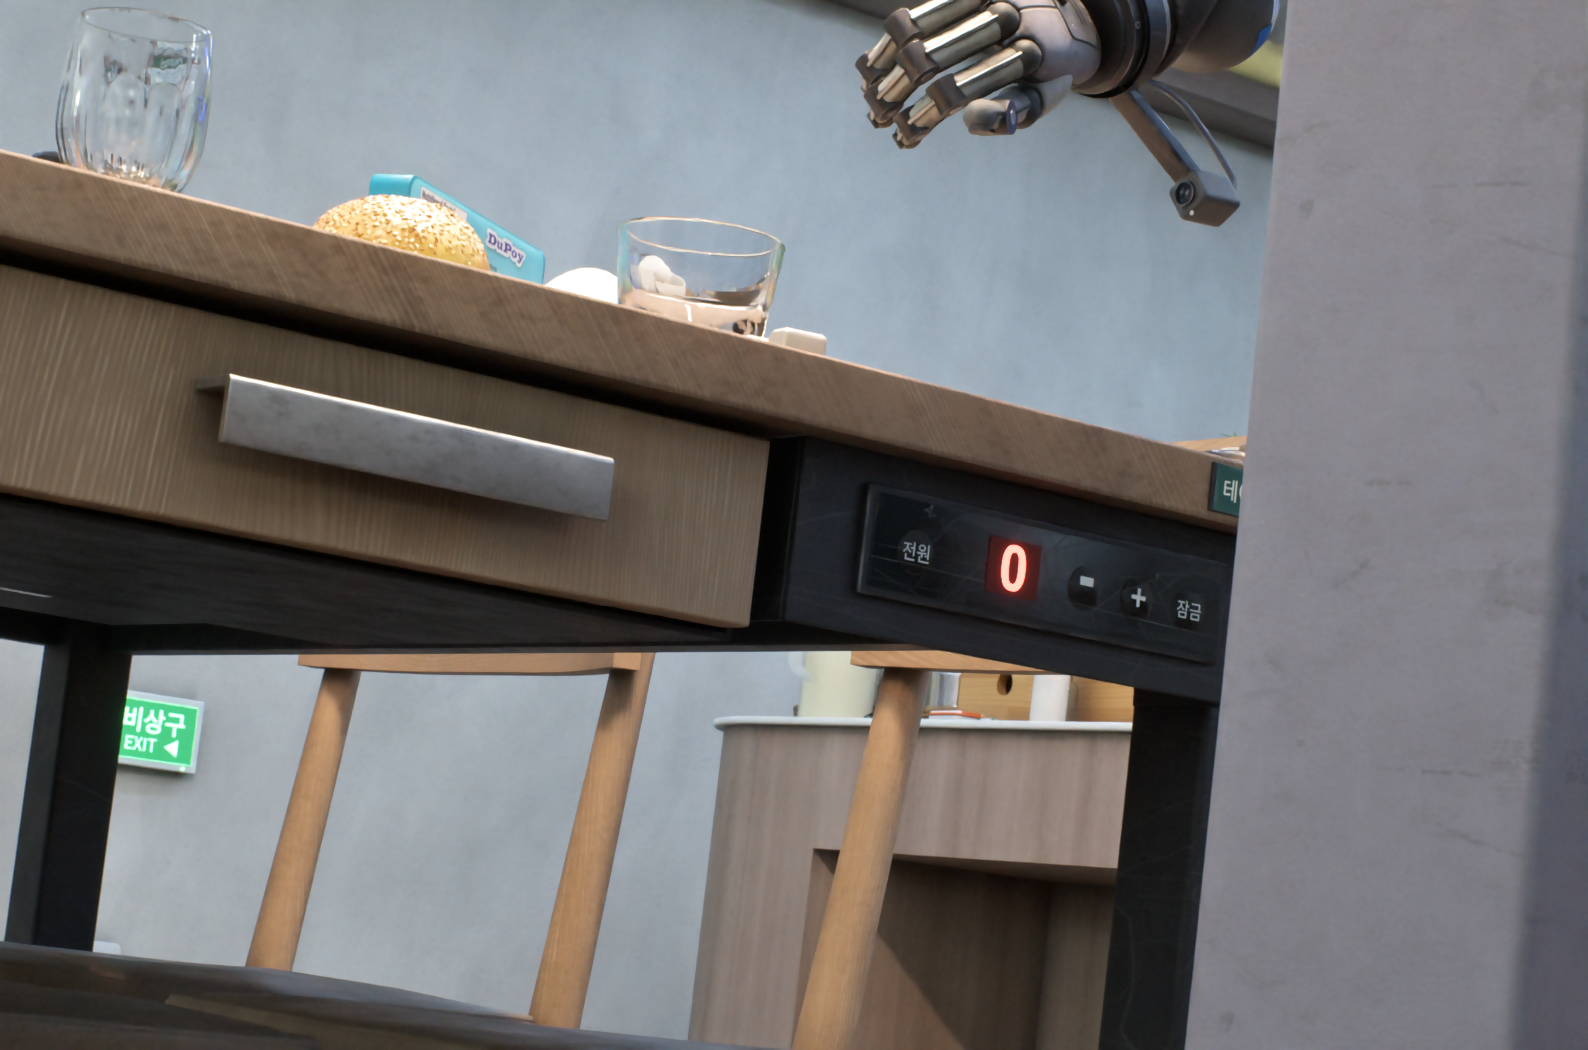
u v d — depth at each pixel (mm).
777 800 5585
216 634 2310
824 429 1327
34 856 2421
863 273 7601
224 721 6602
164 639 2370
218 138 6632
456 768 6918
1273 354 1006
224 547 1208
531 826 7024
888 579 1359
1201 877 1499
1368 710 969
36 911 2407
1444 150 985
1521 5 979
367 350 1223
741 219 7400
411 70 6904
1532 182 968
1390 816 960
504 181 7032
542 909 7033
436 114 6937
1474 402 967
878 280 7626
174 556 1260
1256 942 977
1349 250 997
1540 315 960
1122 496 1418
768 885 5566
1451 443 969
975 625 1392
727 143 7383
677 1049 1701
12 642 6337
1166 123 8183
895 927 5588
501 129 7032
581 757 7104
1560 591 946
